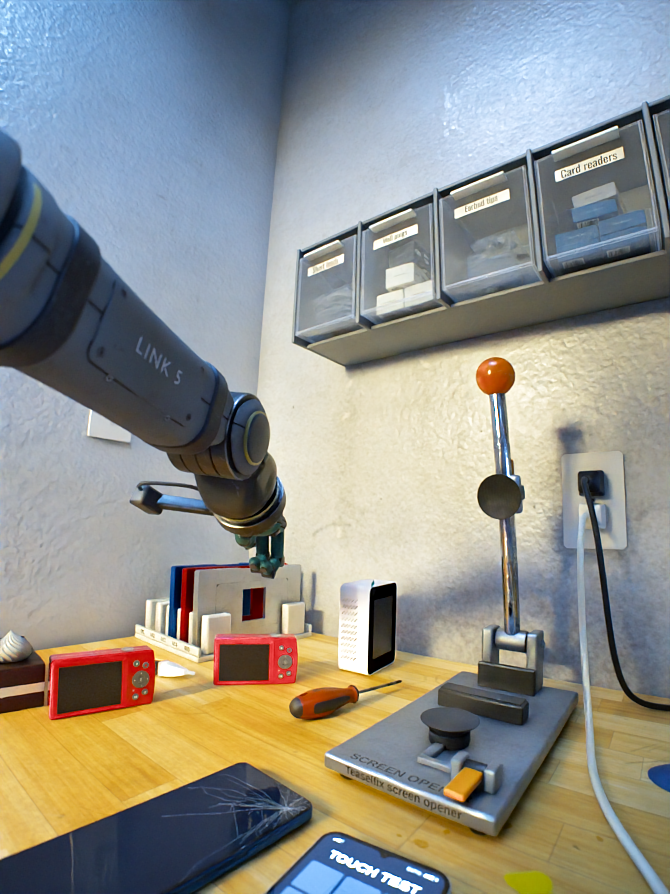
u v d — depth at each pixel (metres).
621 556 0.496
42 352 0.161
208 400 0.271
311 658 0.600
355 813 0.263
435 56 0.759
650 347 0.503
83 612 0.625
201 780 0.276
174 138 0.792
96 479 0.657
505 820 0.242
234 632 0.625
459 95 0.716
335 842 0.222
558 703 0.398
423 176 0.742
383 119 0.818
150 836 0.219
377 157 0.814
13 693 0.372
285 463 0.854
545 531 0.554
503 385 0.443
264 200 0.977
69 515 0.621
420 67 0.778
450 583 0.623
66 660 0.375
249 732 0.371
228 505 0.353
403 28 0.819
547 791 0.284
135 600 0.691
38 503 0.588
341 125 0.890
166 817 0.236
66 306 0.160
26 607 0.565
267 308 0.950
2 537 0.549
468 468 0.630
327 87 0.938
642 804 0.264
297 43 1.039
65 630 0.602
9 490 0.560
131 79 0.723
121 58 0.708
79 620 0.619
